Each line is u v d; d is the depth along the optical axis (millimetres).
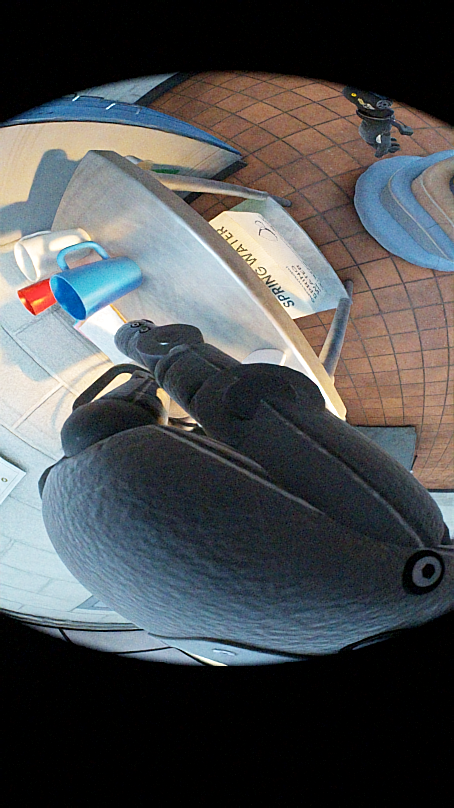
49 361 427
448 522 1231
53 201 264
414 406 1157
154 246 190
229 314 234
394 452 1215
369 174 261
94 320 348
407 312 755
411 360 933
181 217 150
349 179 375
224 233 428
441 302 610
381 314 844
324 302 683
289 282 480
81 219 180
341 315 529
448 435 1141
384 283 714
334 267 779
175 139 187
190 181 215
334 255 729
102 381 314
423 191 125
